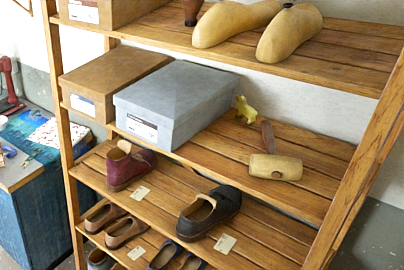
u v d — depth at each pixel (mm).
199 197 1194
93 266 1794
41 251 1964
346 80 632
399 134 858
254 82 1092
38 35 1825
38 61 1935
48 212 1871
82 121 1880
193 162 980
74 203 1666
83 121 1873
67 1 1049
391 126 602
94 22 1010
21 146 1826
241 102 1082
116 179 1353
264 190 866
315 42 765
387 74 630
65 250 2120
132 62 1263
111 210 1707
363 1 816
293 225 1166
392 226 983
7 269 2179
